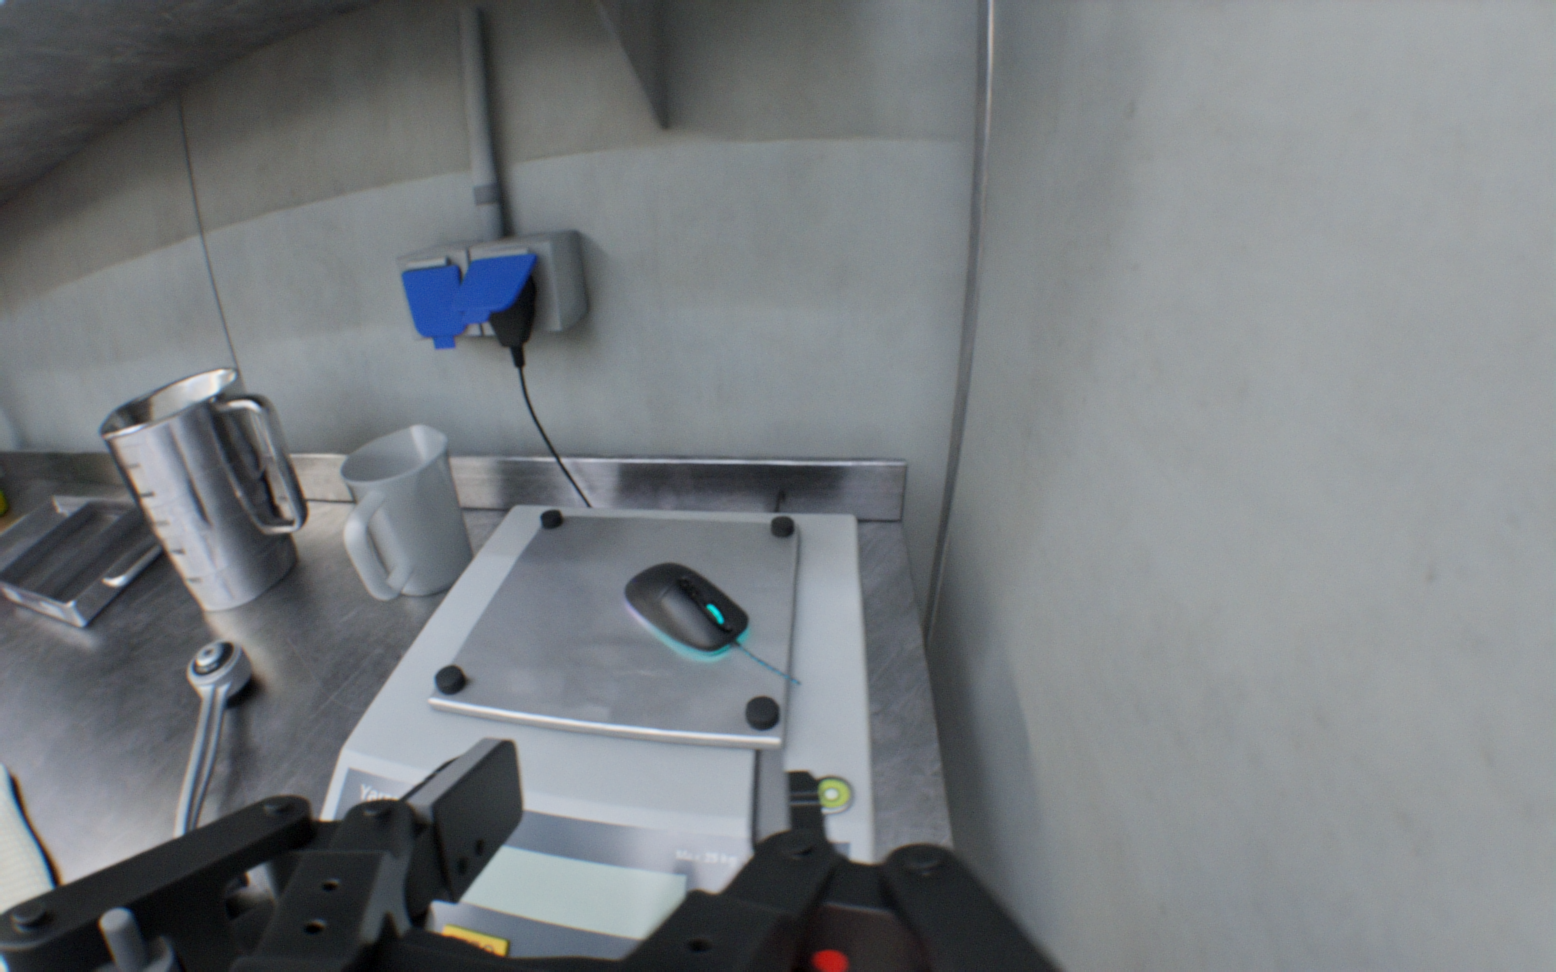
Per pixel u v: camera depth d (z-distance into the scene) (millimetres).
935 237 471
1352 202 96
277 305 538
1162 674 185
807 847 79
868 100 423
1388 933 65
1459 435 72
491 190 453
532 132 450
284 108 435
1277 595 129
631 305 520
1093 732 235
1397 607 87
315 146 455
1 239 493
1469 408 70
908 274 488
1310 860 96
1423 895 60
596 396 565
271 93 426
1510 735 52
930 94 416
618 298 517
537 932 193
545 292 456
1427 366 80
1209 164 152
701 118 439
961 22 385
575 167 463
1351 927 75
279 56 408
